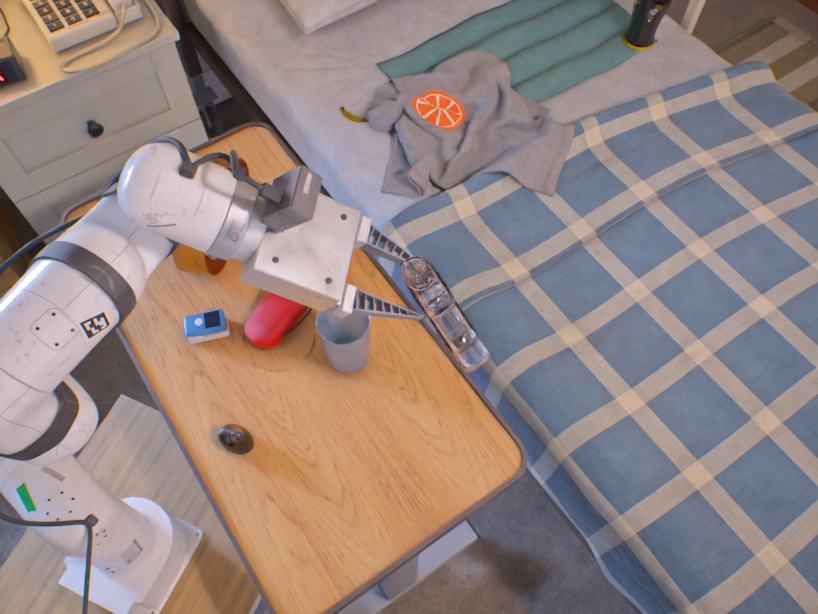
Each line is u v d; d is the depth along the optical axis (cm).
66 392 61.8
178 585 98.7
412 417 97.8
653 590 109.8
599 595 155.9
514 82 153.3
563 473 118.5
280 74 155.2
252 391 99.7
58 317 55.2
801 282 127.9
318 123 147.9
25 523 72.0
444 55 157.4
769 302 125.8
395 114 142.1
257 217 60.9
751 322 123.8
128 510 86.2
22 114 146.8
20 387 55.1
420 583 157.0
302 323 105.1
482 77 146.8
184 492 105.1
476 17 163.6
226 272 109.5
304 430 96.9
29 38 151.1
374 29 162.0
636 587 114.7
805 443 112.9
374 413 98.1
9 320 54.7
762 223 134.4
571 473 114.5
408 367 101.6
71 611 97.0
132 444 108.7
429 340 103.8
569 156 140.4
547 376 117.5
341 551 89.0
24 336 54.6
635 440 112.6
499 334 121.7
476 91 146.0
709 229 133.7
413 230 130.7
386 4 166.8
